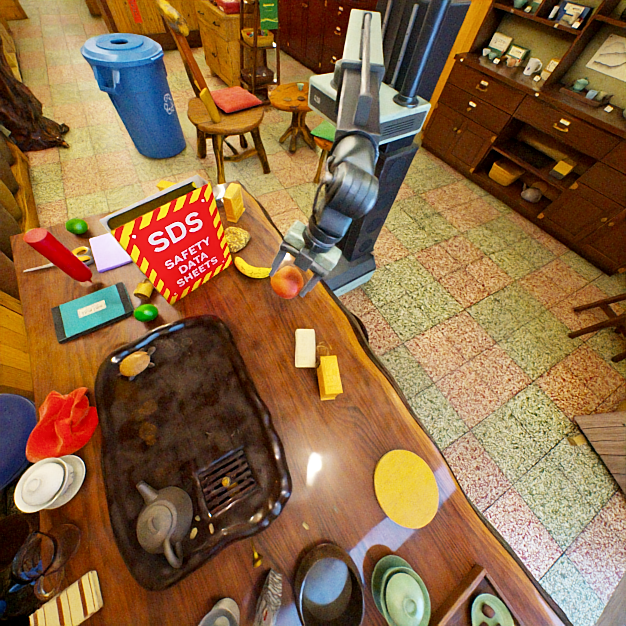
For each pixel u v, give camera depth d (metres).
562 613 0.528
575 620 1.037
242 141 2.546
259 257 0.909
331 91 0.814
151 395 0.610
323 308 0.820
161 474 0.533
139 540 0.447
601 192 1.847
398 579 0.462
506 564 0.533
